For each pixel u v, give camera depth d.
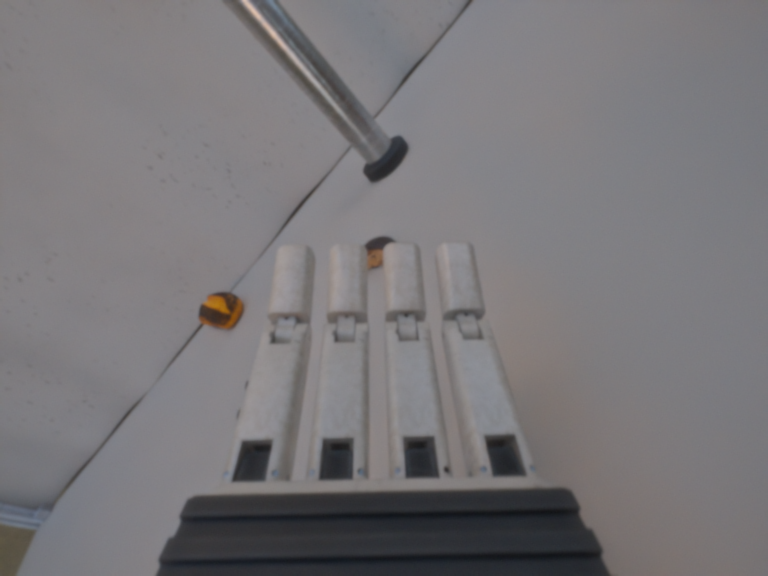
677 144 0.190
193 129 0.569
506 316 0.202
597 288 0.175
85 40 0.484
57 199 0.515
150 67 0.524
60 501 0.619
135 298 0.604
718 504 0.108
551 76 0.319
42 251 0.533
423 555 0.057
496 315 0.207
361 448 0.087
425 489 0.071
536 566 0.057
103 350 0.595
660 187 0.183
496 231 0.249
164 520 0.334
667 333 0.143
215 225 0.607
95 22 0.485
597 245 0.188
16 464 0.611
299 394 0.102
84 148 0.504
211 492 0.073
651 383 0.138
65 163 0.504
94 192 0.528
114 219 0.549
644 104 0.223
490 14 0.545
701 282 0.146
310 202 0.629
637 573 0.112
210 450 0.351
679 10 0.252
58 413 0.610
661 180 0.185
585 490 0.132
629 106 0.231
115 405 0.646
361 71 0.632
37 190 0.504
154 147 0.542
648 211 0.180
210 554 0.058
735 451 0.112
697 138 0.184
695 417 0.123
